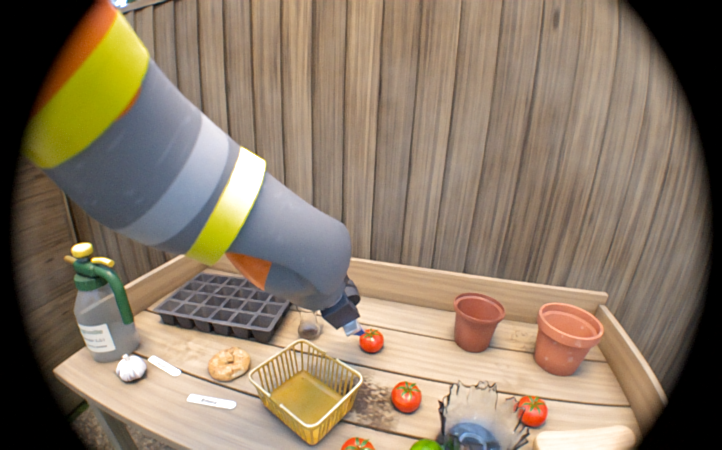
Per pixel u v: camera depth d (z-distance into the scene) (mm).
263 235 299
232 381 607
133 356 592
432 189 884
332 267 372
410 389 563
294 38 839
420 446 440
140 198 215
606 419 521
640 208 755
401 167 884
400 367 669
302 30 823
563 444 434
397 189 909
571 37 669
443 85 786
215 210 262
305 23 814
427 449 434
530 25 686
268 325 751
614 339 661
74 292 1287
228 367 608
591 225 808
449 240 925
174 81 970
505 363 684
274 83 893
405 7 743
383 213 950
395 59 795
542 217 830
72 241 1262
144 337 704
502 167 819
